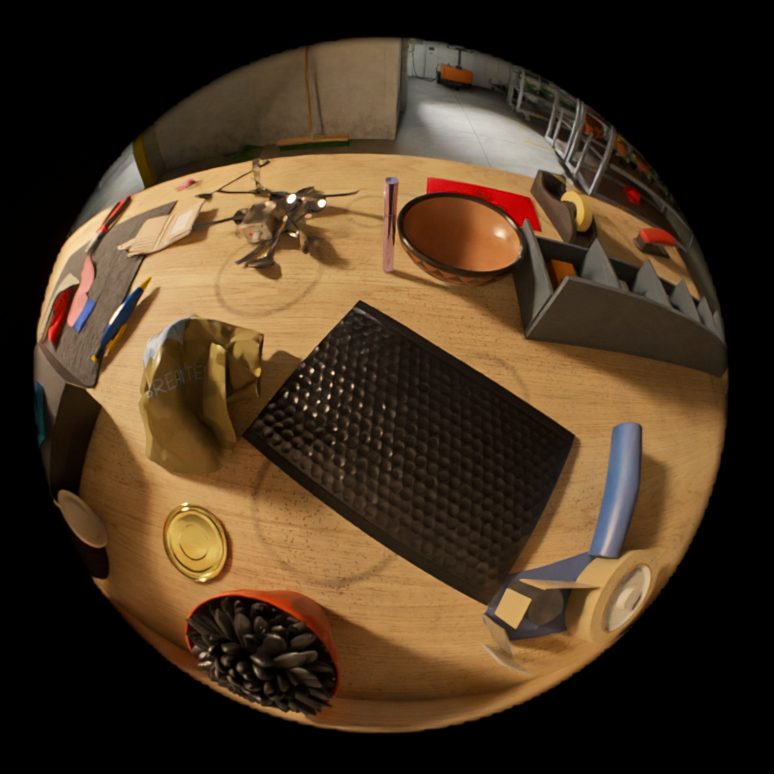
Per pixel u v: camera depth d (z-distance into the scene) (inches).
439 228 13.78
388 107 72.71
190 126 68.69
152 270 14.49
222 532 9.47
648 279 12.16
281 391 11.00
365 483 9.92
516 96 119.59
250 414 11.25
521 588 8.04
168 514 9.43
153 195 18.52
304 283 13.74
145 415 9.13
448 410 10.84
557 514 9.85
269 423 10.64
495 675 7.29
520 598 7.54
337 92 67.05
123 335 12.72
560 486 10.27
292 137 83.44
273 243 14.71
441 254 13.28
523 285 12.66
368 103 71.47
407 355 11.79
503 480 9.80
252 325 12.82
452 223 13.86
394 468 10.02
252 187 17.37
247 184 17.59
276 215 14.37
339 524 9.80
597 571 7.93
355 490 9.89
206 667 4.50
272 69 52.66
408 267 14.18
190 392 10.33
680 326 9.54
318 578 9.04
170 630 7.43
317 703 4.17
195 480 10.17
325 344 11.75
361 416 10.65
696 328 9.16
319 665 4.86
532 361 12.32
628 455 8.94
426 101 109.47
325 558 9.33
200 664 4.52
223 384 9.37
